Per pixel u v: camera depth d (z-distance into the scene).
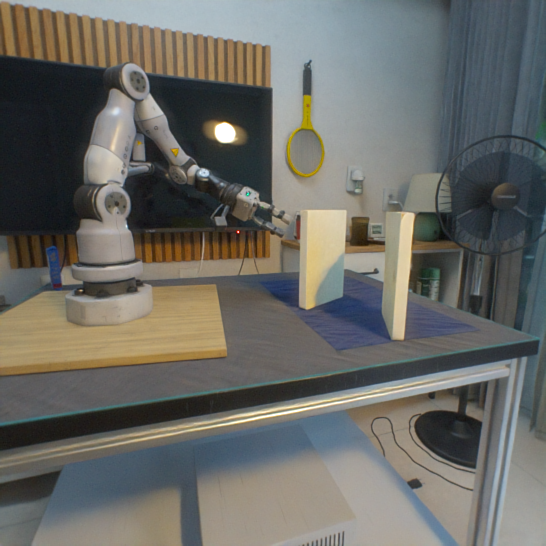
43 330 0.544
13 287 1.283
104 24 1.215
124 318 0.581
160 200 1.232
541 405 1.368
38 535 0.756
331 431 1.117
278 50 1.438
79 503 0.838
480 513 0.650
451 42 1.604
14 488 1.151
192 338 0.518
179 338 0.518
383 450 1.339
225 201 0.734
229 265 1.542
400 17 1.589
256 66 1.397
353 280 0.999
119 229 0.586
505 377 0.577
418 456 1.314
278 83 1.464
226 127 1.259
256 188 1.338
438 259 1.675
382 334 0.578
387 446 1.369
